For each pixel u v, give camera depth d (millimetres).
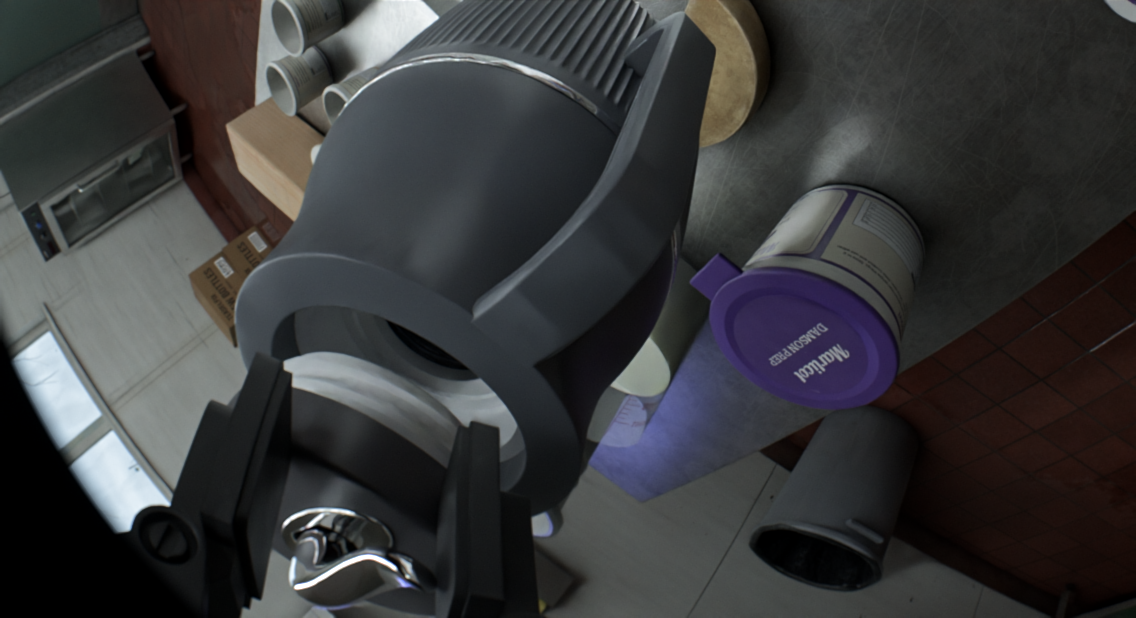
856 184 513
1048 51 423
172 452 2362
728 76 486
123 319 2656
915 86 467
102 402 2221
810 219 477
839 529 1432
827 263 430
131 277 2855
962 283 510
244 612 848
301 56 720
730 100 494
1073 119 431
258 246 3267
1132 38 398
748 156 542
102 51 2895
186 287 3082
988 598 1832
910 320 542
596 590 1386
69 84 2697
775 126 522
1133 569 1729
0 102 2212
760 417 666
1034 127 444
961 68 450
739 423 684
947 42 448
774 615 1534
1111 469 1596
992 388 1639
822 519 1458
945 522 1934
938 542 1947
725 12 468
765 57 487
